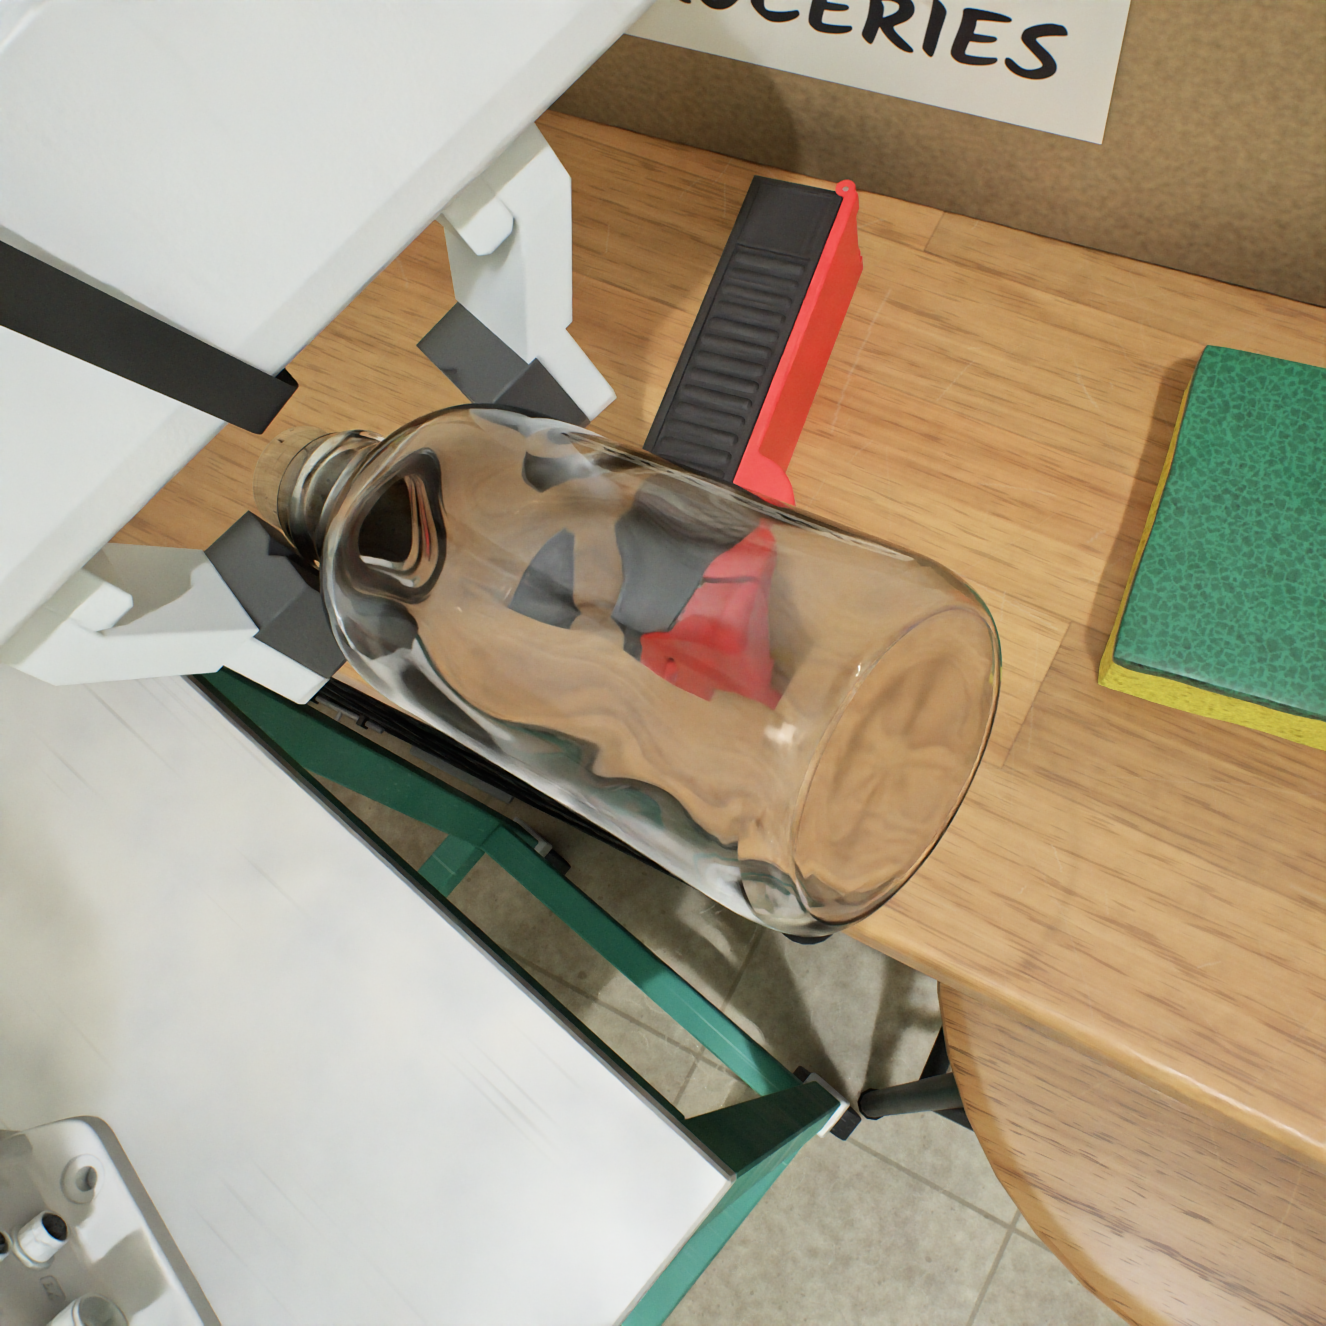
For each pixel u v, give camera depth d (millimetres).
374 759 807
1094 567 299
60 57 97
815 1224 1104
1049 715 291
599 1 121
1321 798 276
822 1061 1143
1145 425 308
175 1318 438
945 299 327
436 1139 450
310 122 111
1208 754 282
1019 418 314
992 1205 1086
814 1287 1090
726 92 324
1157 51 257
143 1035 479
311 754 743
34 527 119
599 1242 432
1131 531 300
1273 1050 263
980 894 281
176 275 113
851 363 325
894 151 319
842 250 305
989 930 279
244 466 346
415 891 479
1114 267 321
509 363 158
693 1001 976
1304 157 267
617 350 338
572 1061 451
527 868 1028
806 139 329
